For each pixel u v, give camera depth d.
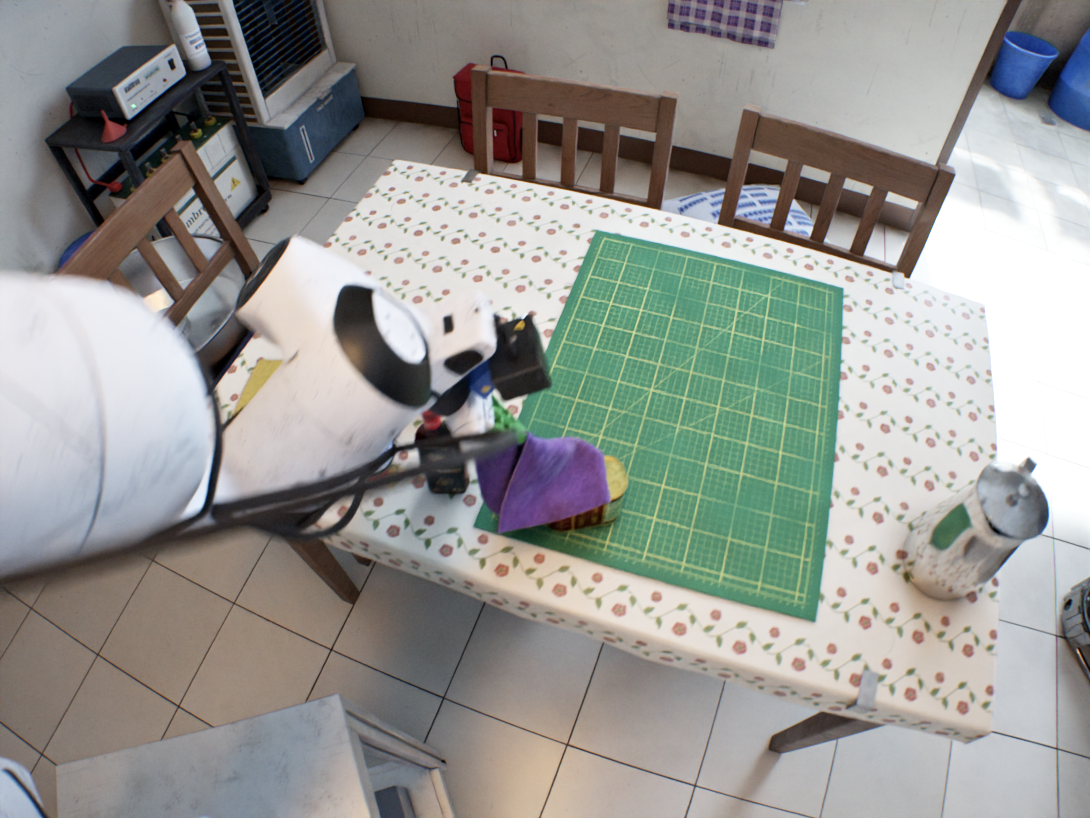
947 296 1.048
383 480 0.183
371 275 1.111
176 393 0.226
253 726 0.675
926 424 0.901
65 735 1.352
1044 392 1.827
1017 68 2.798
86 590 1.576
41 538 0.176
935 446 0.879
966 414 0.908
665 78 2.175
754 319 1.021
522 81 1.258
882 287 1.062
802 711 1.364
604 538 0.824
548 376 0.567
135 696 1.417
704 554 0.805
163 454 0.219
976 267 2.157
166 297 1.714
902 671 0.704
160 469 0.220
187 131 2.080
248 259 1.420
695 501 0.847
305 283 0.440
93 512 0.194
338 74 2.453
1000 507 0.613
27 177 1.746
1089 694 1.301
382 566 1.612
